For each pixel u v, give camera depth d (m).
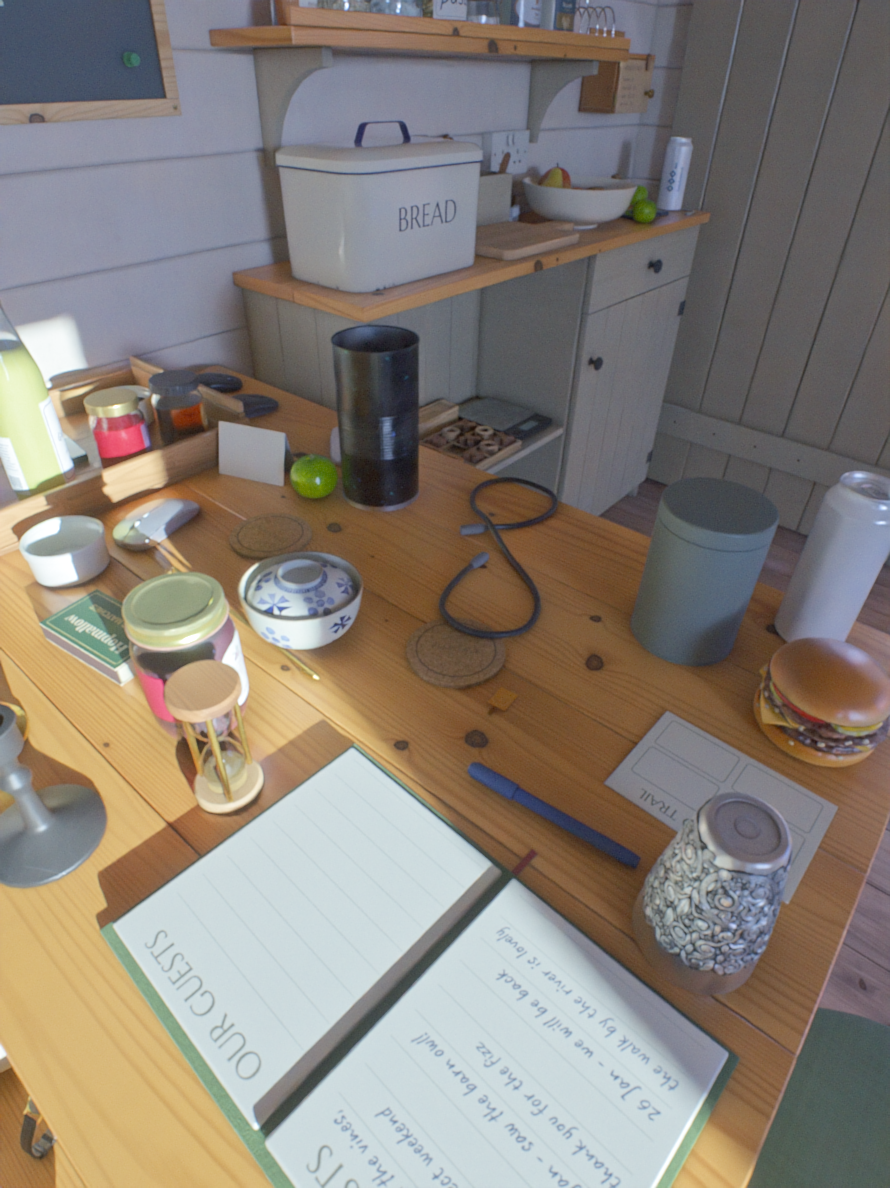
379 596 0.730
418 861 0.477
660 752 0.568
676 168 1.791
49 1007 0.405
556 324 1.671
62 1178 0.567
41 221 0.967
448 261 1.229
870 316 1.833
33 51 0.869
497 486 0.922
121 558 0.775
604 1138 0.349
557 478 1.887
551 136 1.745
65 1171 0.571
